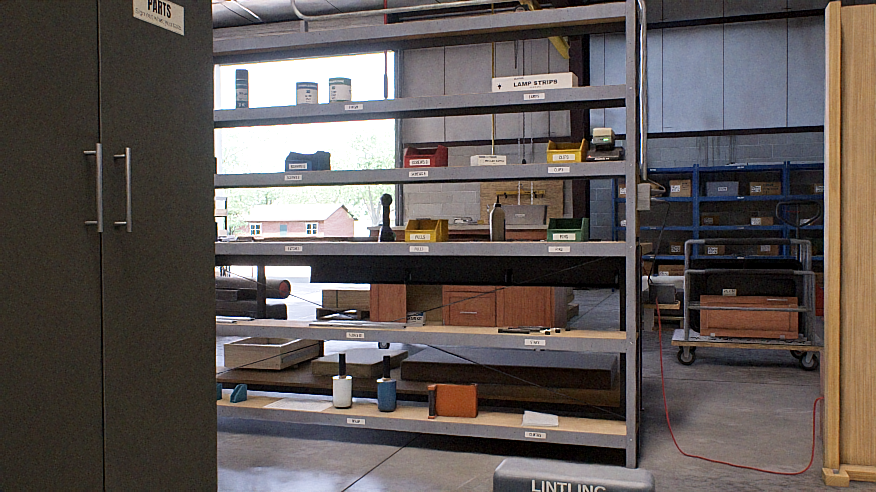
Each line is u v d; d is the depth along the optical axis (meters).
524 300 5.810
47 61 1.694
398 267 3.737
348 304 8.458
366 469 3.147
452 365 3.880
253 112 3.612
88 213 1.808
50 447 1.703
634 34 3.074
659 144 12.481
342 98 3.552
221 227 15.245
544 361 3.908
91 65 1.817
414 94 13.919
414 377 3.938
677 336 5.667
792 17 11.851
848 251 3.040
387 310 6.151
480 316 5.917
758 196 11.440
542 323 5.771
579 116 12.104
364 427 3.469
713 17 12.338
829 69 2.968
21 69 1.629
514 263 3.561
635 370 3.098
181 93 2.132
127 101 1.931
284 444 3.523
